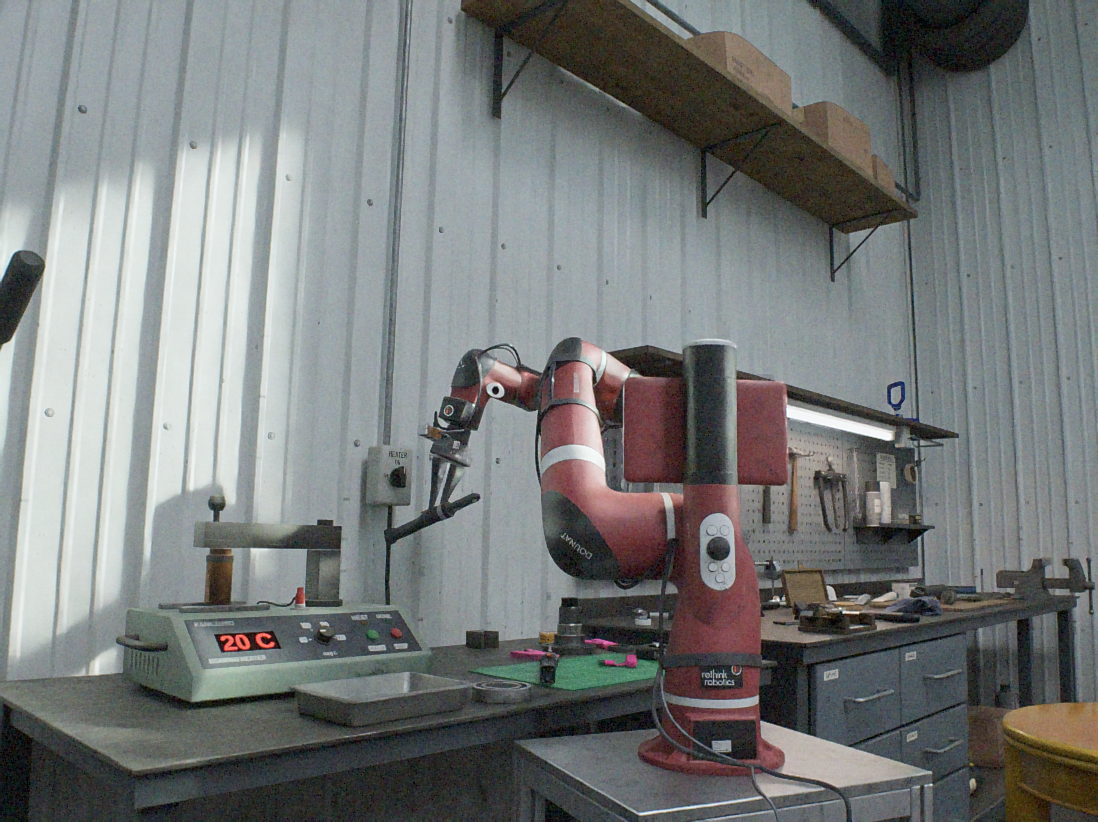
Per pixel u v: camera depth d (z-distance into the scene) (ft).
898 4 15.576
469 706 4.521
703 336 10.517
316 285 6.686
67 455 5.279
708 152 10.804
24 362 5.144
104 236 5.550
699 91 9.323
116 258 5.596
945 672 8.673
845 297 13.539
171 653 4.379
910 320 15.431
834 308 13.217
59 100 5.385
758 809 3.418
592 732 7.939
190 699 4.183
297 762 3.632
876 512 12.568
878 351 14.260
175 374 5.825
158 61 5.896
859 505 12.818
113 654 5.373
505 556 7.874
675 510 4.329
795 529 11.164
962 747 8.883
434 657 6.371
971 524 14.584
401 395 7.182
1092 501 13.338
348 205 6.960
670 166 10.302
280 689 4.525
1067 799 5.236
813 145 10.528
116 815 5.285
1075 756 5.144
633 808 3.272
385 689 4.646
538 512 8.228
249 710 4.251
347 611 5.203
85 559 5.305
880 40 15.708
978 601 10.808
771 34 12.458
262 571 6.163
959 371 15.016
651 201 9.980
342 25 7.036
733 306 11.079
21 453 5.061
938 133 15.711
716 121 9.991
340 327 6.813
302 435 6.491
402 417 7.176
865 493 12.742
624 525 4.270
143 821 3.223
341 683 4.455
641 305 9.663
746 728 3.885
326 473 6.613
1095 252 13.690
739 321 11.130
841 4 14.538
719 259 10.850
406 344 7.269
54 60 5.390
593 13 7.951
